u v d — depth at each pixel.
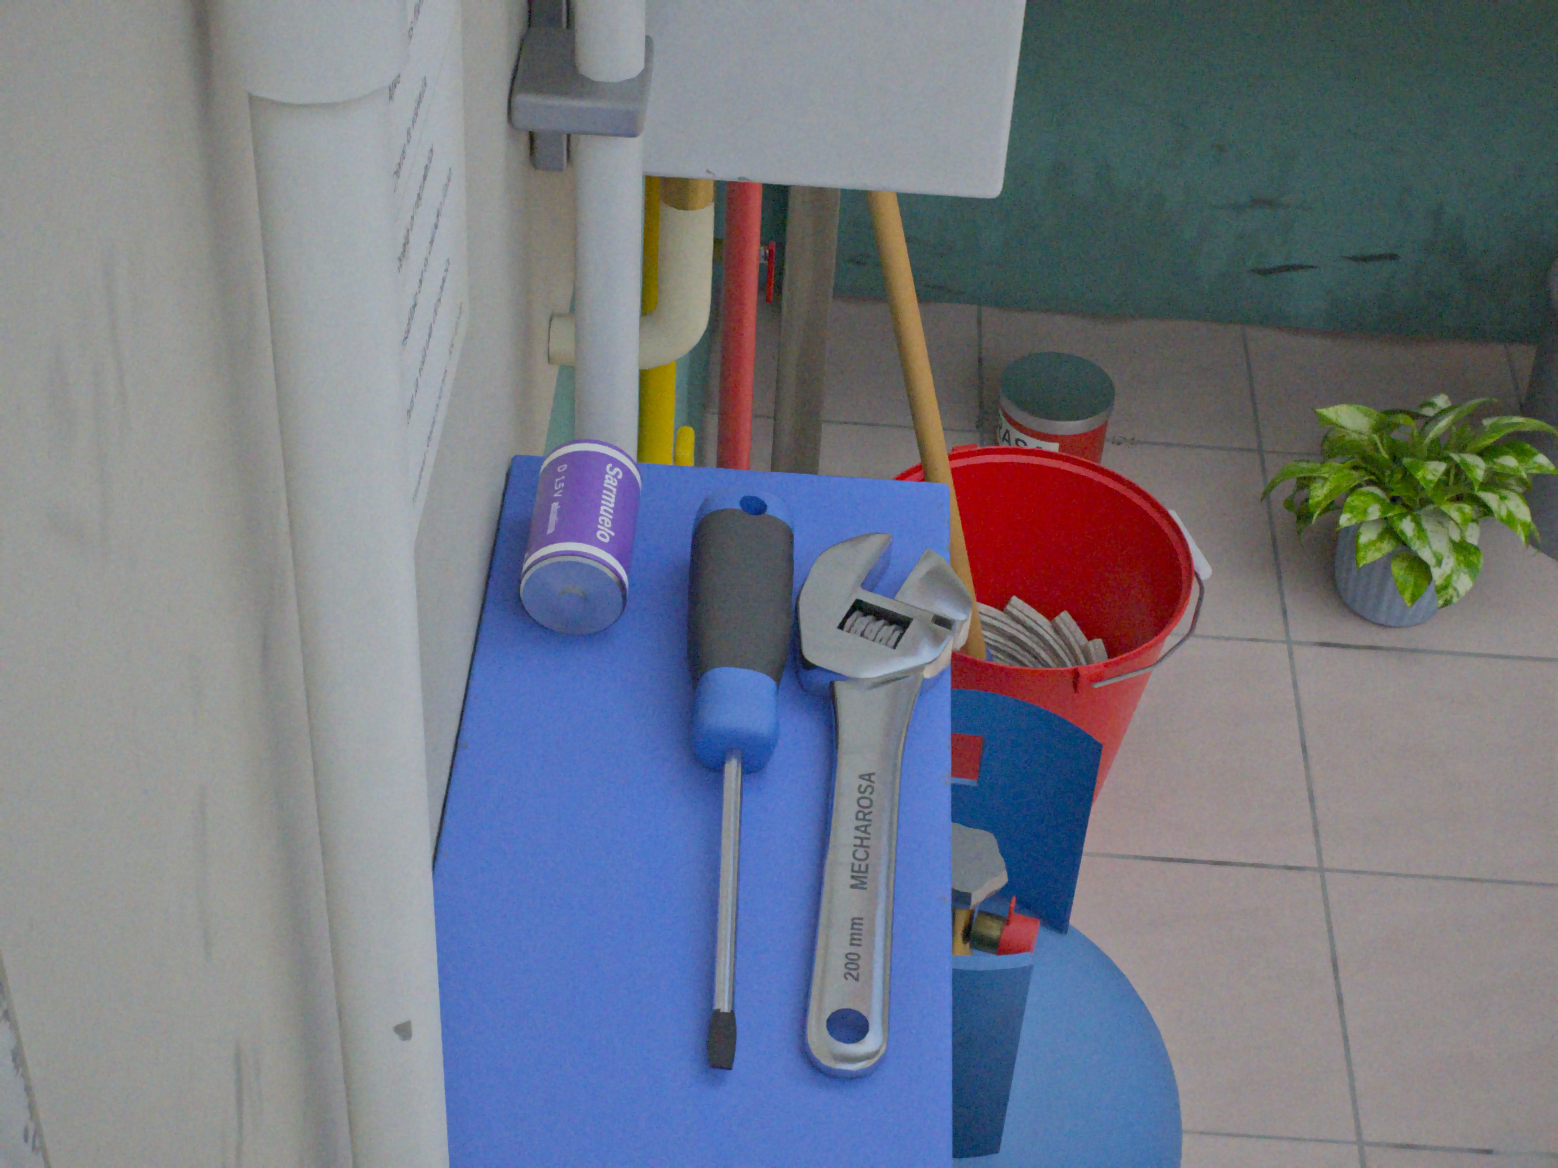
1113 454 2.792
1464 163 2.826
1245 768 2.454
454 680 0.782
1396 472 2.541
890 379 2.871
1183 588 2.259
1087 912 2.312
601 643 0.824
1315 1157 2.127
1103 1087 1.457
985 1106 1.385
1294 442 2.823
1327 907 2.329
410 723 0.490
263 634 0.485
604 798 0.775
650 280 1.105
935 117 0.872
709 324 2.863
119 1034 0.394
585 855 0.758
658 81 0.868
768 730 0.771
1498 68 2.747
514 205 0.856
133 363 0.375
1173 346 2.942
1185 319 2.981
